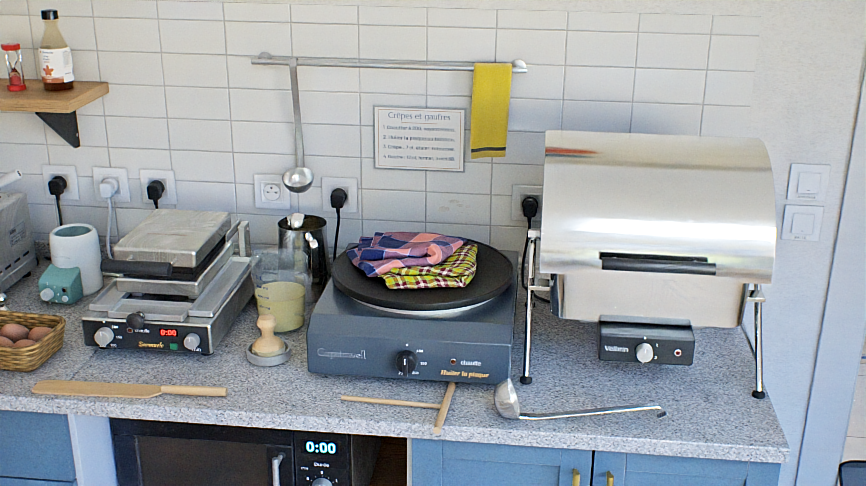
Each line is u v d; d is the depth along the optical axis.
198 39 2.195
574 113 2.164
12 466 1.892
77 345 1.981
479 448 1.765
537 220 2.253
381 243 2.033
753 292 1.842
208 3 2.164
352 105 2.212
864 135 2.109
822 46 2.064
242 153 2.281
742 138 1.844
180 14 2.179
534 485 1.790
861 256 2.205
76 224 2.227
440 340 1.798
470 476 1.798
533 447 1.752
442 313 1.854
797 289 2.262
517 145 2.204
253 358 1.907
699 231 1.706
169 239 1.972
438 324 1.821
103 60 2.236
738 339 2.037
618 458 1.741
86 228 2.224
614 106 2.149
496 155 2.156
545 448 1.750
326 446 1.968
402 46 2.152
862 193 2.154
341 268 1.980
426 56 2.154
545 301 2.196
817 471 2.412
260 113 2.242
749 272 1.703
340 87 2.200
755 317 1.853
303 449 1.977
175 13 2.180
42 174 2.355
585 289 1.791
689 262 1.666
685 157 1.772
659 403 1.723
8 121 2.315
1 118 2.314
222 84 2.227
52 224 2.400
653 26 2.079
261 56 2.188
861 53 2.060
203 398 1.793
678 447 1.681
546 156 1.787
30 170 2.355
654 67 2.110
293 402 1.783
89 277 2.190
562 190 1.744
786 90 2.104
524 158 2.213
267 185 2.292
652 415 1.755
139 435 2.009
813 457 2.399
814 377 2.324
